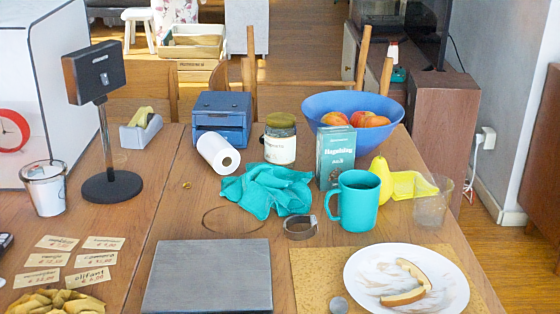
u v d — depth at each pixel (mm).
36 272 930
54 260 959
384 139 1290
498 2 2449
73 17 1266
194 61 4001
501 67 2415
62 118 1200
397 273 925
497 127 2455
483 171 2614
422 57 2894
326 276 924
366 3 3664
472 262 966
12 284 904
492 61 2513
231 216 1092
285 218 1087
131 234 1034
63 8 1204
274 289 898
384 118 1297
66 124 1224
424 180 1211
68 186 1193
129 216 1089
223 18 5984
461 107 2194
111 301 869
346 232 1045
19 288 895
